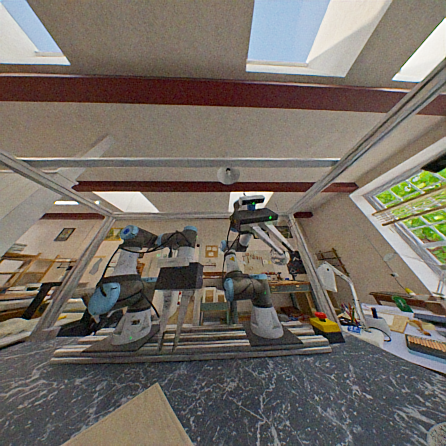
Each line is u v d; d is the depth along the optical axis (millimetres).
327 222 2824
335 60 1074
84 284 2470
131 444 154
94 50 845
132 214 733
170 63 913
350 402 199
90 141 1429
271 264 2989
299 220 3820
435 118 1294
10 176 871
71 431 168
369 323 654
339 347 344
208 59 901
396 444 146
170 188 2046
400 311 936
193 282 287
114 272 364
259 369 277
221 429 170
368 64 938
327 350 326
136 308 398
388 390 214
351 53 941
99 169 1814
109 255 2994
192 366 292
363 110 1100
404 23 776
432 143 1396
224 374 266
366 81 1026
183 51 865
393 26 786
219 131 1371
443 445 133
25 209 746
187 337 378
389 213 2021
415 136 1473
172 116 1227
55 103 1100
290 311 2172
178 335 242
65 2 686
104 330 435
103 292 313
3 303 706
